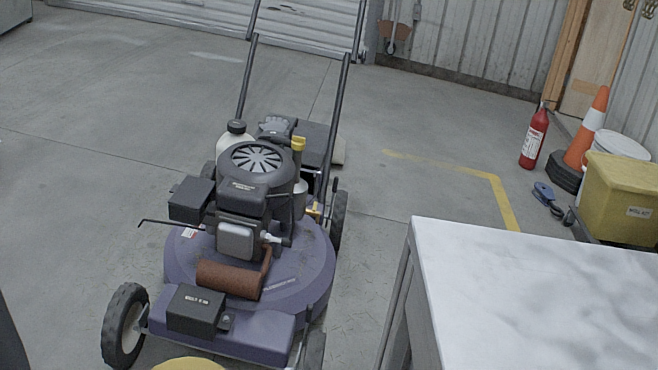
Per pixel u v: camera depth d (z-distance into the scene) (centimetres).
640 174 186.4
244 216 113.8
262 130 184.7
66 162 181.8
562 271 34.9
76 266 136.5
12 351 6.7
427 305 29.8
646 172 189.3
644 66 228.5
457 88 368.4
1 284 123.0
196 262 124.1
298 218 139.0
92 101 232.3
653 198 177.7
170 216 108.7
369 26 359.0
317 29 365.6
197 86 273.0
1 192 157.0
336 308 144.7
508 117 333.6
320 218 154.5
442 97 341.1
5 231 141.2
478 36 361.6
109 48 303.7
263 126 182.8
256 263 128.6
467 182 233.6
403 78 361.9
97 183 174.3
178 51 320.7
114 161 189.5
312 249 138.3
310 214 140.9
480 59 369.4
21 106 214.1
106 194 169.7
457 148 267.2
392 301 40.7
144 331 109.9
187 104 249.4
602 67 349.2
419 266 33.1
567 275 34.6
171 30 361.2
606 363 27.2
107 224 155.8
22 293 122.5
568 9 336.9
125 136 208.5
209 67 303.8
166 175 188.3
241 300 116.0
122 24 355.2
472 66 372.4
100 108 227.3
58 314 120.1
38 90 232.2
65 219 153.1
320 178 158.2
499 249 35.9
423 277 31.7
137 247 149.6
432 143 266.2
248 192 111.8
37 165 175.8
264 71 315.8
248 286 110.1
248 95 275.1
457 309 29.3
